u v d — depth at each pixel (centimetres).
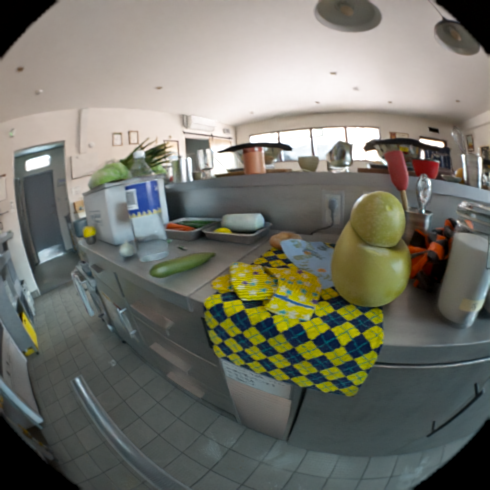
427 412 14.1
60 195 306.2
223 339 32.2
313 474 28.8
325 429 29.3
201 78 207.4
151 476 24.7
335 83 221.4
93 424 42.3
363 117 343.4
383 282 20.5
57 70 68.1
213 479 30.1
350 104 304.4
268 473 33.4
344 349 20.7
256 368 30.5
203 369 51.3
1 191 93.3
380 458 24.0
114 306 82.5
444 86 104.3
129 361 96.3
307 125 419.0
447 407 10.9
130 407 62.9
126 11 46.0
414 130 285.5
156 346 62.6
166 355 58.7
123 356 99.6
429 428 12.8
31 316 104.6
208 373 50.7
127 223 71.9
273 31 111.0
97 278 86.7
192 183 83.1
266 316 27.3
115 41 78.5
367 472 19.4
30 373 49.0
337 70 178.7
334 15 38.2
